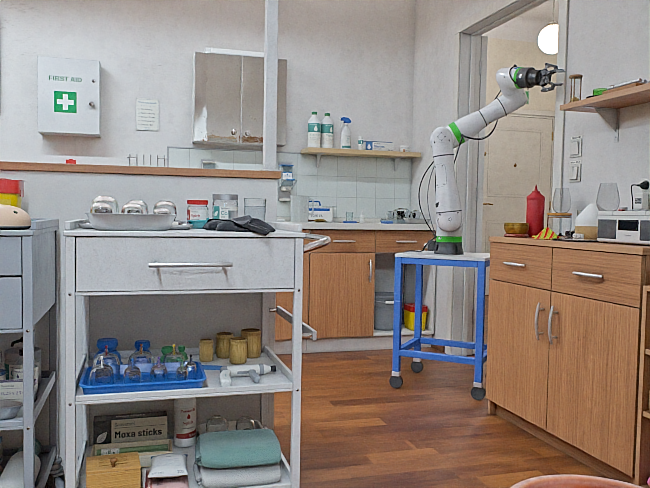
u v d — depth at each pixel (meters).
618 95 2.388
